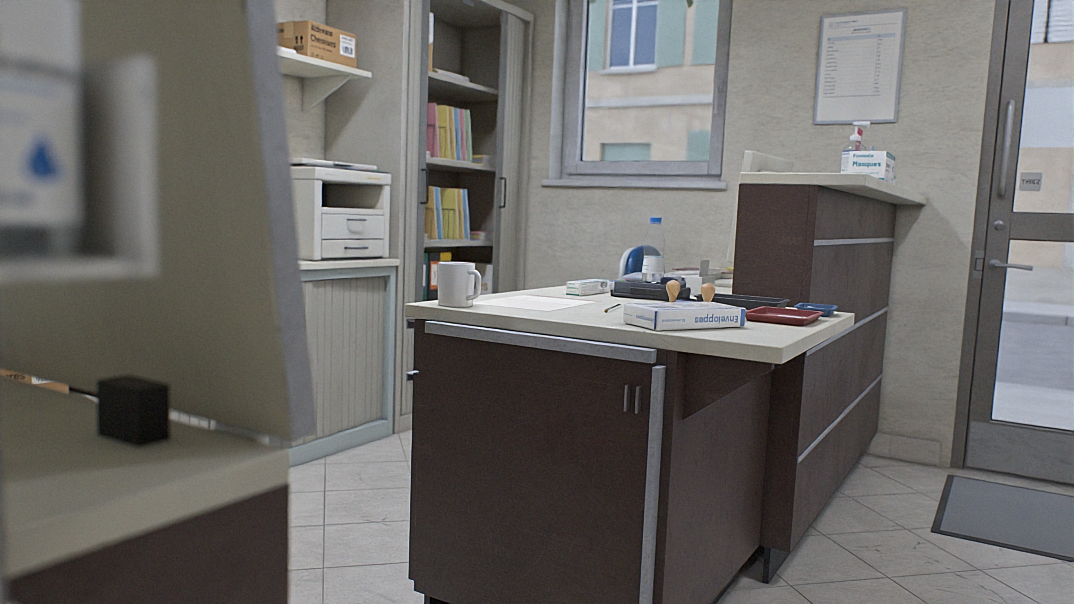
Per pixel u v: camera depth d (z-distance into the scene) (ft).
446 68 13.708
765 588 6.957
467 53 13.994
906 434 10.948
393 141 10.896
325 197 11.198
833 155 11.170
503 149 12.987
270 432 2.334
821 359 7.343
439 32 13.464
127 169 1.201
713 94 12.312
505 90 12.886
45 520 1.712
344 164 10.223
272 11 2.105
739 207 6.928
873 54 10.782
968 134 10.317
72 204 1.147
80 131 1.255
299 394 2.304
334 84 10.805
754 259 6.894
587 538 5.286
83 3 2.362
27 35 1.054
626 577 5.160
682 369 4.979
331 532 7.784
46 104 1.086
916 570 7.449
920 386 10.817
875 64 10.778
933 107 10.498
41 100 1.078
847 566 7.476
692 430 5.243
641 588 5.001
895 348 10.941
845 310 8.175
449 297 5.810
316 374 9.943
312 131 11.337
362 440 10.698
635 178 13.142
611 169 13.270
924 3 10.465
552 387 5.340
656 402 4.860
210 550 2.075
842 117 11.037
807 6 11.204
